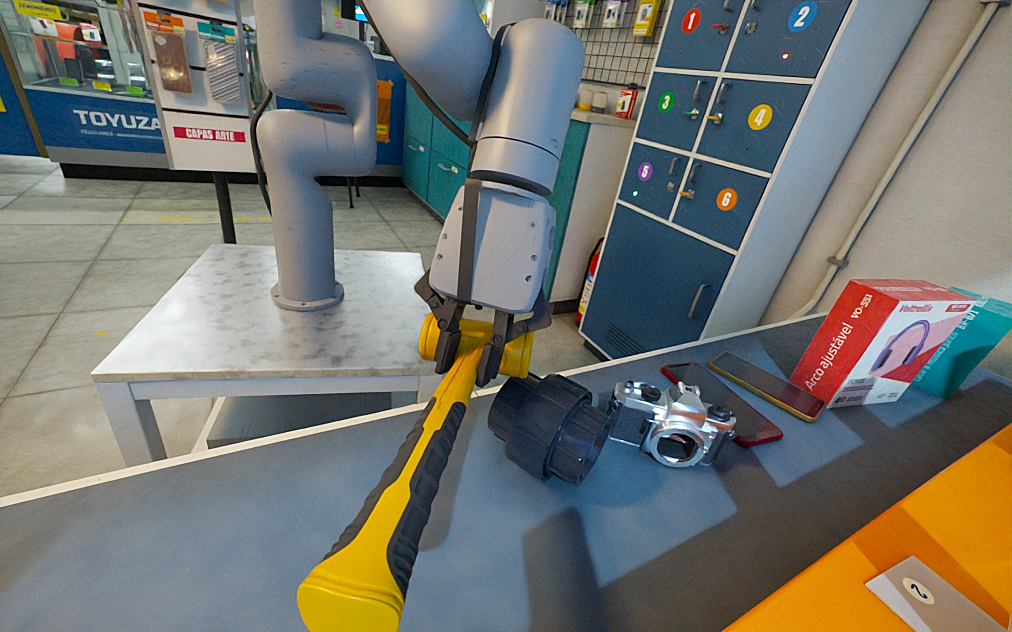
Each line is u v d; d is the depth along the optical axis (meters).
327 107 2.591
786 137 0.997
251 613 0.310
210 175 2.907
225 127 1.435
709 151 1.168
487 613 0.333
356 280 0.861
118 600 0.307
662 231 1.333
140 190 2.600
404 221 2.823
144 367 0.557
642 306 1.437
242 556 0.343
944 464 0.577
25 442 1.019
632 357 0.700
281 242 0.691
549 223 0.364
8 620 0.291
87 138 2.518
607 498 0.446
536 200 0.358
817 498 0.489
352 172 0.689
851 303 0.616
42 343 1.317
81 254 1.822
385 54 3.279
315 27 0.582
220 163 1.476
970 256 0.961
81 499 0.366
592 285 1.648
